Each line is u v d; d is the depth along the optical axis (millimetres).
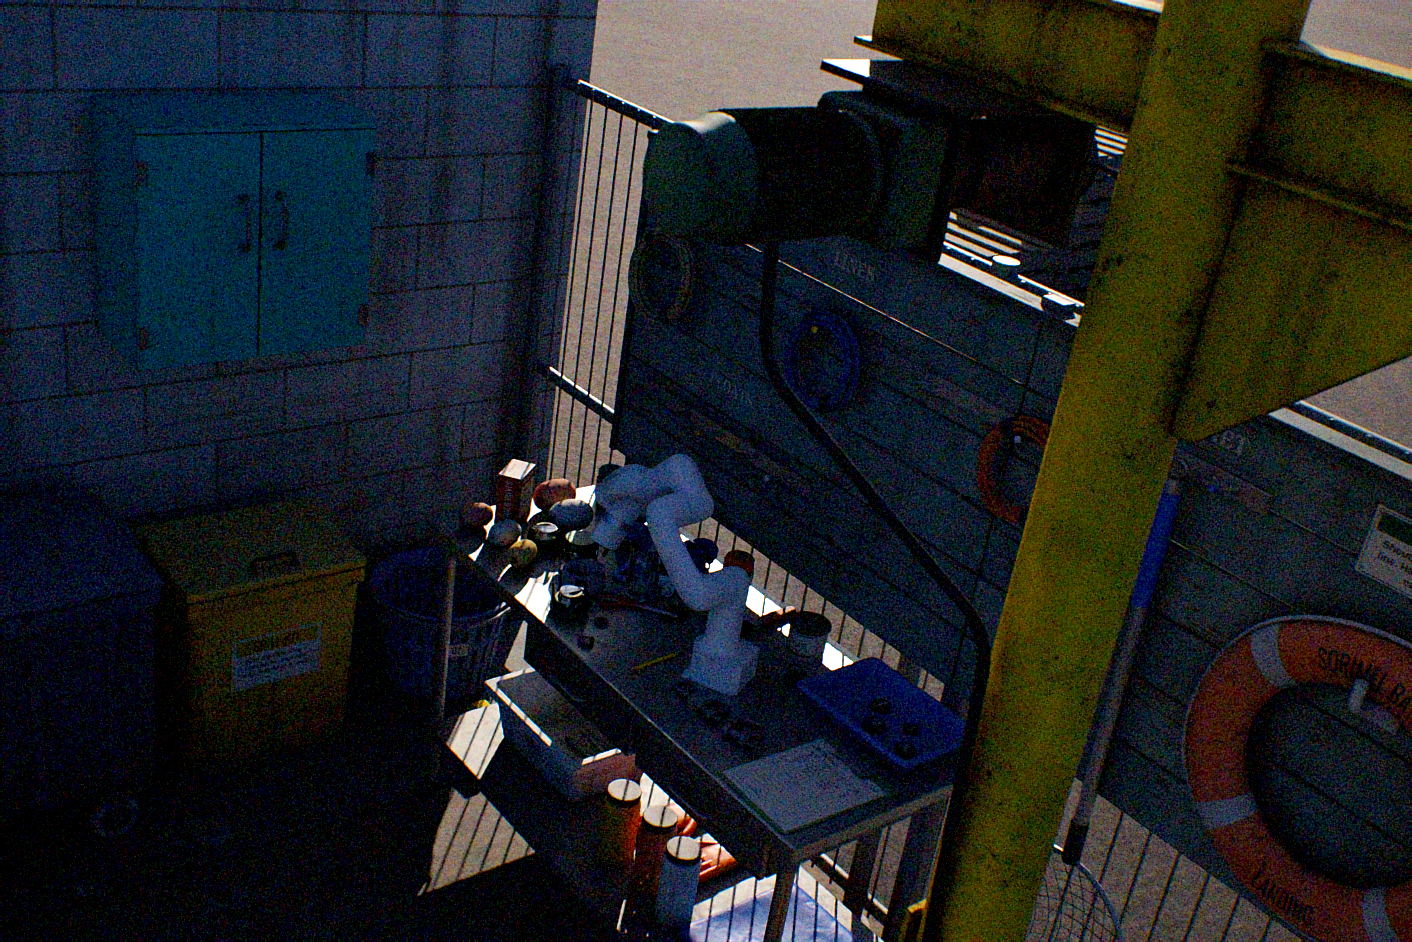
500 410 4990
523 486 4004
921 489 3470
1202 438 1659
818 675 3519
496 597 4910
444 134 4425
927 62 1835
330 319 4091
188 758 4283
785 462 3829
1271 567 2803
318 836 4156
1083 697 1841
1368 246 1477
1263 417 2745
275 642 4236
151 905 3837
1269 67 1514
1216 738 2841
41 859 3925
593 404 4659
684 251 3913
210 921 3817
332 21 4070
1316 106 1496
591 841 3948
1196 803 2909
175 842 4054
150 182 3630
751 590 3932
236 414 4396
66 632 3617
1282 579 2789
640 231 4126
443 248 4589
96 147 3782
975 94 1727
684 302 3956
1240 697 2788
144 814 4134
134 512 4329
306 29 4035
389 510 4885
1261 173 1520
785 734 3374
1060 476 1739
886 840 3924
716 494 4072
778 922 3169
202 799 4223
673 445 4186
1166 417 1680
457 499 5039
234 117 3756
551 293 4914
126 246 3732
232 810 4200
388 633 4665
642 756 3448
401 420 4763
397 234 4470
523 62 4485
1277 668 2711
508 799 4051
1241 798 2848
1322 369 1536
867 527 3634
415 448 4843
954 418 3354
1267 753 2876
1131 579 1789
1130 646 3025
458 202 4552
